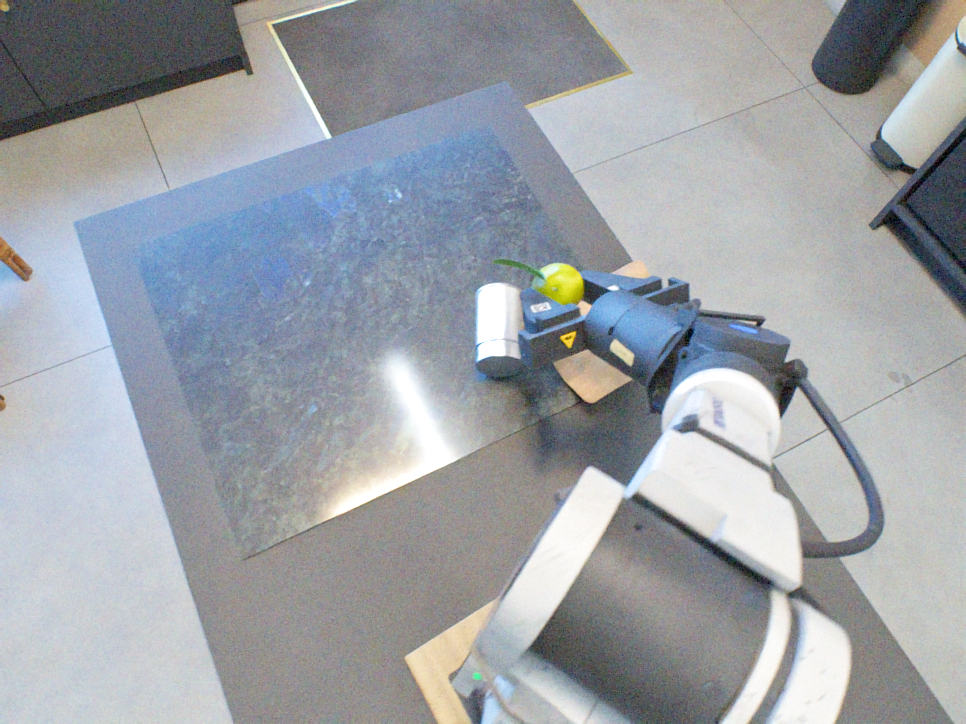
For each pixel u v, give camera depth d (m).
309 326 0.726
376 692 0.582
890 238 1.843
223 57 1.876
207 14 1.755
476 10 2.129
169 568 1.374
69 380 1.533
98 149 1.816
